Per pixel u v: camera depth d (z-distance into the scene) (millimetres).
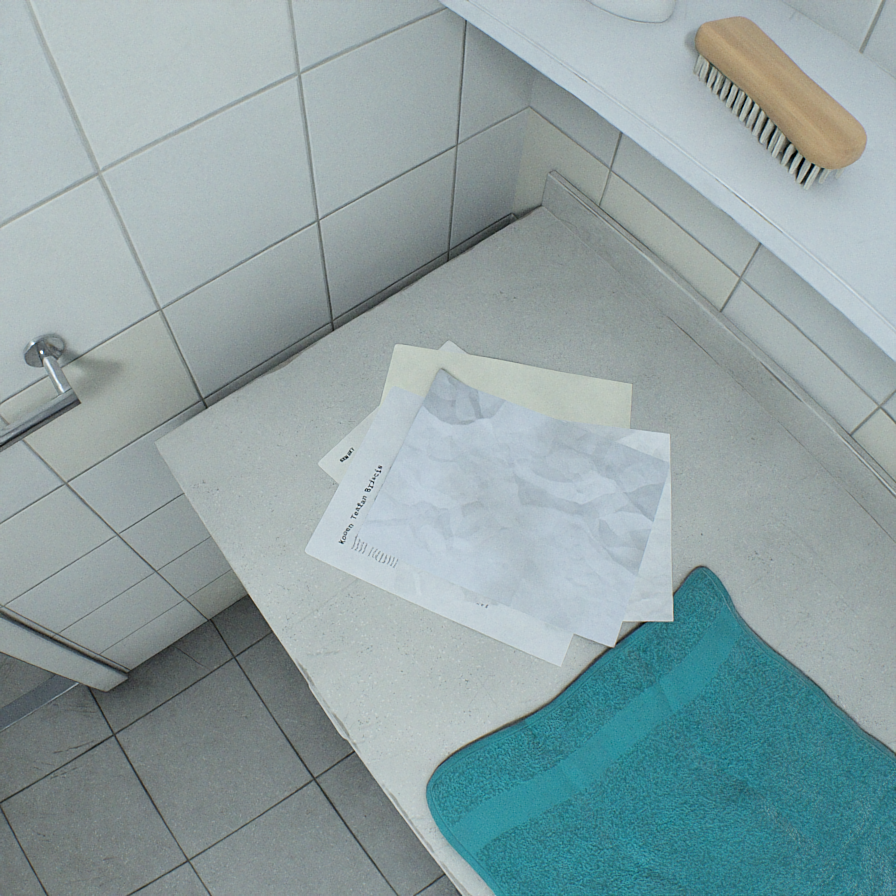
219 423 837
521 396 833
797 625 677
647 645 674
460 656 690
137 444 929
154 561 1201
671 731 634
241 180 714
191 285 779
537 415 819
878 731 608
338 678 686
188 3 542
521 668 680
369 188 843
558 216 963
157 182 652
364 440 815
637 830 586
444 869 588
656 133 460
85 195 614
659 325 875
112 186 625
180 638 1552
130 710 1474
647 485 768
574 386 837
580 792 611
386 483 770
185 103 609
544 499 766
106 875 1292
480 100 846
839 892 524
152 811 1363
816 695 631
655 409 817
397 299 914
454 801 614
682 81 485
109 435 879
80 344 739
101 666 1371
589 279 916
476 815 607
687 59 498
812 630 672
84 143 577
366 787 1377
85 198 616
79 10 493
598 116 819
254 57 617
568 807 605
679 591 701
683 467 778
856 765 587
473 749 639
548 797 611
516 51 533
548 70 515
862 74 490
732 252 751
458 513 764
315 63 662
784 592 696
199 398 940
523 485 776
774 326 751
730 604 691
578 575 722
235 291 831
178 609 1421
